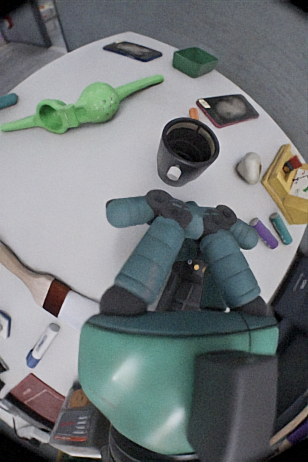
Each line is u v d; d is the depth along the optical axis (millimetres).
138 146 190
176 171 122
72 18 463
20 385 116
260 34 237
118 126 189
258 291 55
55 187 171
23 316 147
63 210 171
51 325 145
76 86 186
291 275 1101
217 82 228
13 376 121
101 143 184
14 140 164
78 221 172
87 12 398
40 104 122
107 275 172
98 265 172
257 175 177
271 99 506
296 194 192
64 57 189
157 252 57
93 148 182
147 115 197
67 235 169
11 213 158
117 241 177
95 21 498
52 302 146
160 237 62
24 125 145
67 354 151
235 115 211
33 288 144
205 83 222
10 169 161
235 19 230
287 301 905
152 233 64
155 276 53
